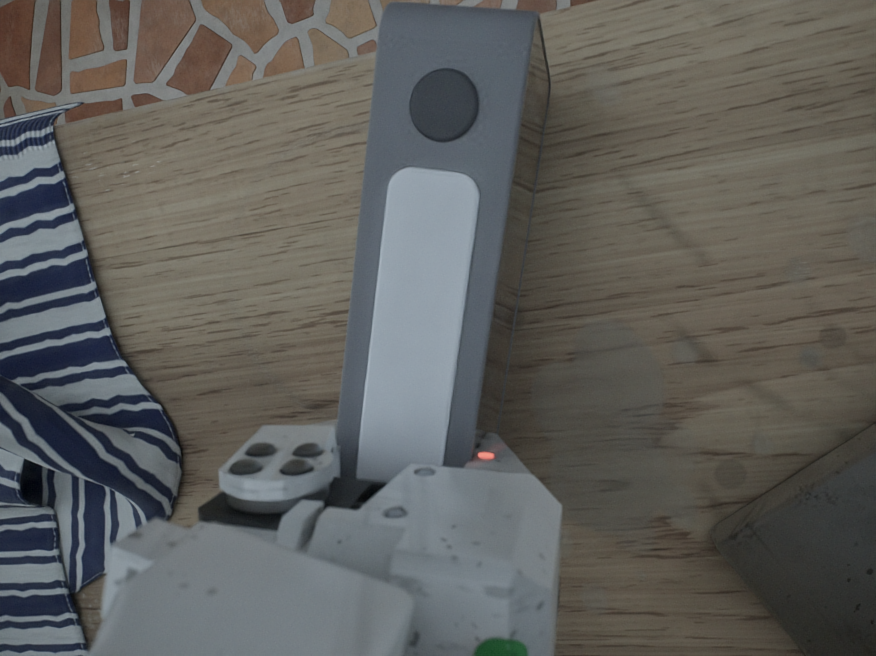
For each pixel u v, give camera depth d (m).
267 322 0.255
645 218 0.219
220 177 0.250
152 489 0.265
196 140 0.250
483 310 0.153
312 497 0.121
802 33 0.201
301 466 0.119
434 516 0.109
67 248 0.267
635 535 0.236
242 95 0.244
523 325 0.234
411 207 0.152
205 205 0.254
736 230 0.214
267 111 0.242
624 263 0.223
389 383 0.160
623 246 0.222
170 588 0.069
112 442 0.253
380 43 0.149
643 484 0.233
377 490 0.134
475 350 0.155
